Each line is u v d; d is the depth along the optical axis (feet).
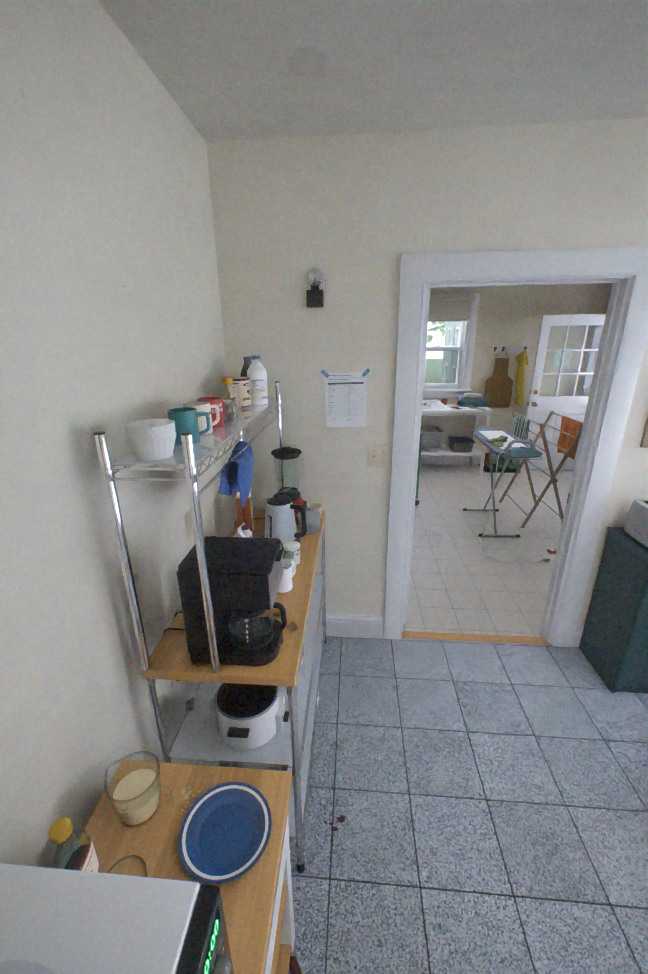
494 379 18.636
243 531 5.925
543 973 4.075
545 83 4.679
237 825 3.024
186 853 2.833
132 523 4.110
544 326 17.077
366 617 8.524
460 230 6.056
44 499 2.934
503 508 15.028
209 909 1.891
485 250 6.117
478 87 4.734
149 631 4.489
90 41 3.360
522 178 5.780
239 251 6.394
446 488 17.090
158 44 3.966
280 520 6.049
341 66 4.330
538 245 6.040
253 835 2.958
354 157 5.857
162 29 3.776
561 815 5.411
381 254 6.248
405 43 4.005
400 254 6.227
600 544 7.570
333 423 7.194
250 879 2.736
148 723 4.498
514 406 19.101
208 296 6.126
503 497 15.478
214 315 6.398
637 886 4.705
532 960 4.167
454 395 19.103
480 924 4.421
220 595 3.703
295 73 4.432
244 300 6.632
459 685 7.448
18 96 2.658
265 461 7.552
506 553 11.927
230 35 3.863
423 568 11.223
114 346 3.758
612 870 4.849
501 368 18.446
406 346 6.608
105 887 1.968
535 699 7.138
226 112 5.172
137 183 4.108
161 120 4.587
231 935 2.480
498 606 9.601
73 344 3.212
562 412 18.198
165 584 4.857
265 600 3.681
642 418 6.751
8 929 1.832
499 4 3.551
